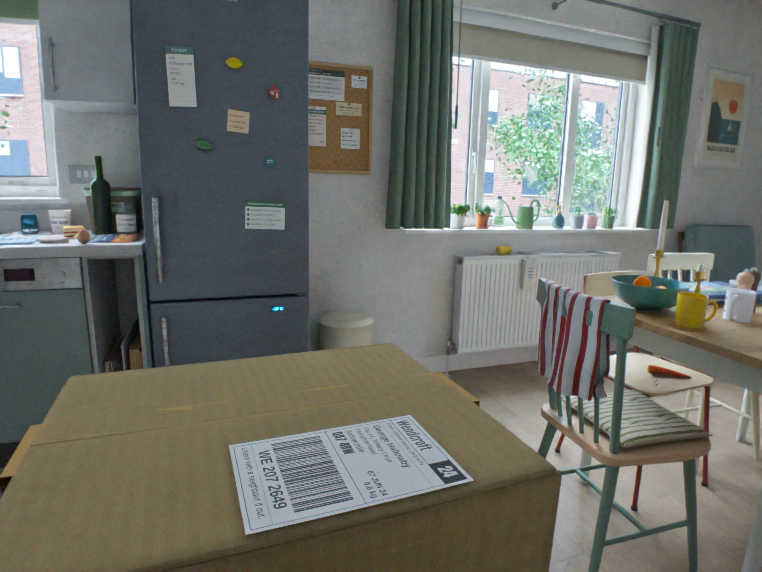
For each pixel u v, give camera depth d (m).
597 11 2.900
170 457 0.212
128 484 0.192
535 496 0.212
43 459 0.205
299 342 1.969
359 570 0.182
